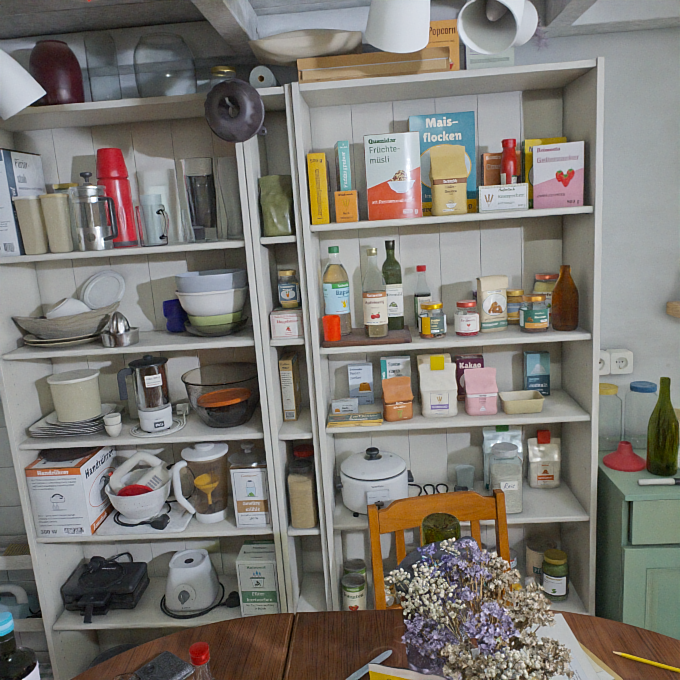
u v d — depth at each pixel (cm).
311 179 168.0
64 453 200.6
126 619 202.7
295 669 129.2
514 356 202.4
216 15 143.0
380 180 169.9
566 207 166.0
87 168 196.7
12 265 191.5
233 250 199.8
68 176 197.5
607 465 184.3
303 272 173.0
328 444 189.4
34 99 111.1
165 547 223.3
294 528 192.4
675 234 194.6
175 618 201.4
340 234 197.1
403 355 200.4
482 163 185.0
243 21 154.7
